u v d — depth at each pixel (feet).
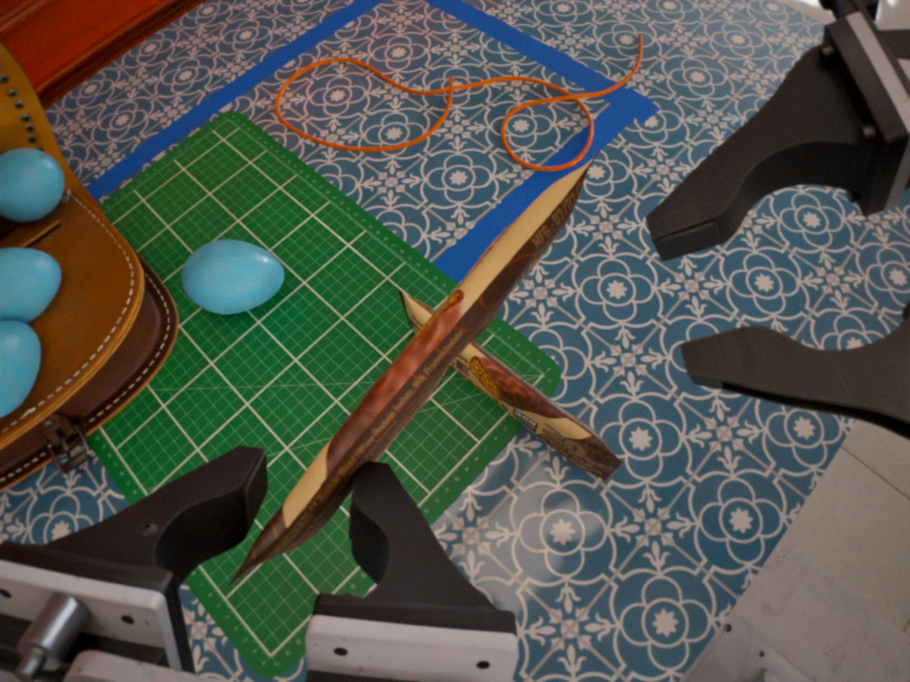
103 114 1.963
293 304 1.533
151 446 1.375
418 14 2.081
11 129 1.451
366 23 2.076
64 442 1.332
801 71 0.508
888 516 3.433
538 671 1.120
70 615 0.333
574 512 1.261
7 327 1.166
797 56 1.882
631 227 1.591
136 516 0.461
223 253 1.387
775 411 1.331
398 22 2.066
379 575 0.517
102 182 1.805
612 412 1.358
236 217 1.681
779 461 1.277
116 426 1.404
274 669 1.137
